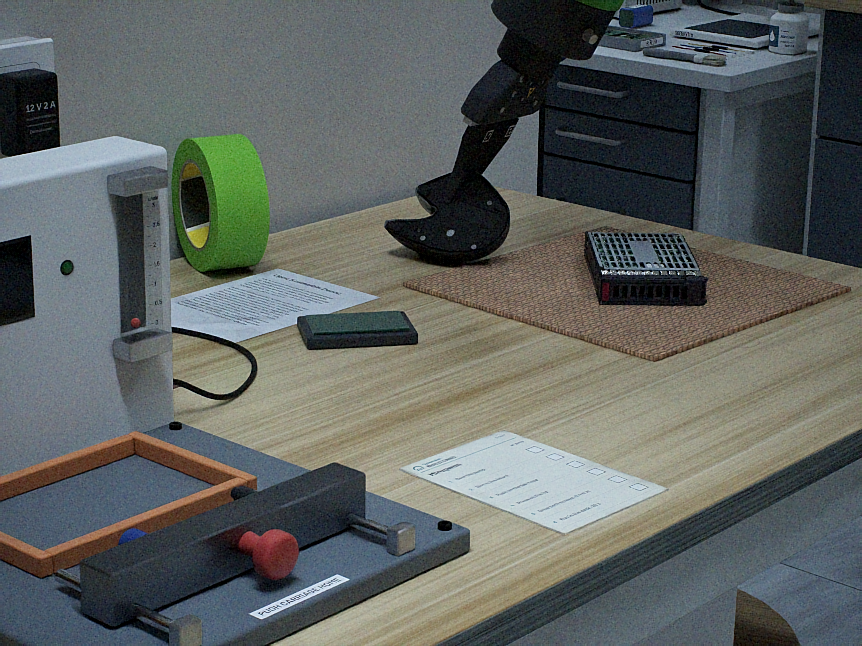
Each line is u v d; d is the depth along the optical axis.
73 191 1.281
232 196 1.733
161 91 1.797
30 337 1.280
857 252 3.545
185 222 1.814
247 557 1.153
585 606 1.241
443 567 1.207
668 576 1.308
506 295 1.723
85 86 1.730
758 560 1.395
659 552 1.269
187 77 1.816
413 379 1.528
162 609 1.112
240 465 1.315
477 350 1.595
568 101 3.725
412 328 1.614
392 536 1.181
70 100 1.721
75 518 1.229
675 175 3.599
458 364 1.562
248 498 1.176
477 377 1.534
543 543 1.242
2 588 1.135
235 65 1.858
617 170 3.685
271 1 1.875
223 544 1.135
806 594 3.249
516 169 2.209
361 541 1.203
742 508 1.337
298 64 1.919
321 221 1.963
